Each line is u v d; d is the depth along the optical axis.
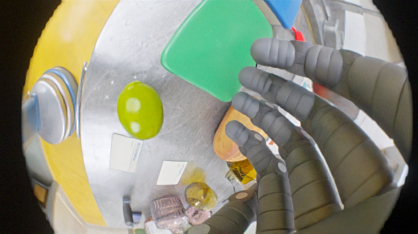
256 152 0.096
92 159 0.130
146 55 0.121
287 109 0.070
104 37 0.076
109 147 0.145
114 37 0.085
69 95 0.370
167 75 0.150
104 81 0.104
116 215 0.219
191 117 0.205
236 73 0.141
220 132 0.209
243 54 0.132
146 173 0.211
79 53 0.370
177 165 0.242
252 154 0.098
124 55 0.105
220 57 0.120
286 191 0.062
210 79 0.128
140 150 0.180
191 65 0.110
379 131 0.165
